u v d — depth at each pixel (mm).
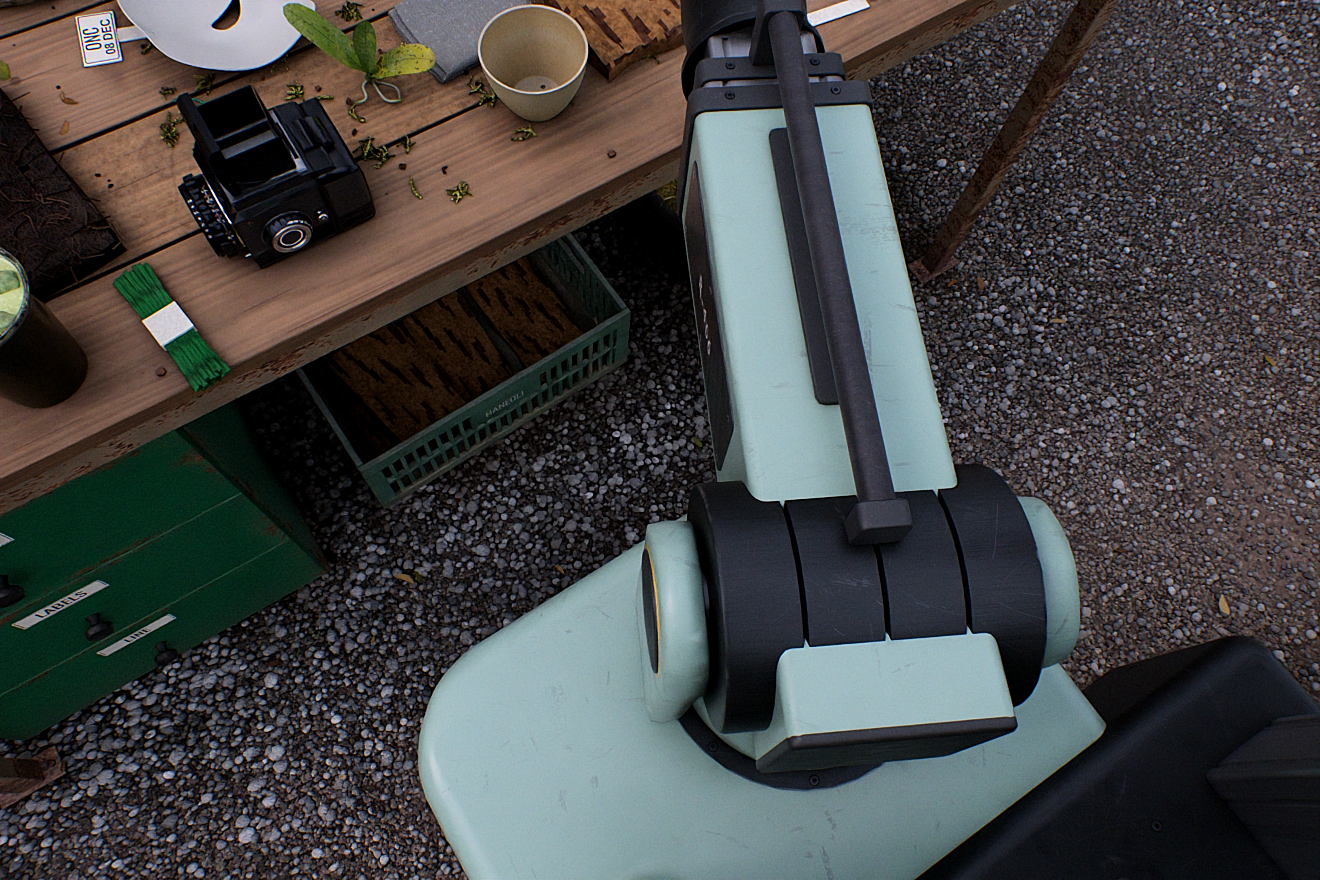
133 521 1122
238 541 1316
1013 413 1835
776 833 545
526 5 933
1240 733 567
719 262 479
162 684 1589
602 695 566
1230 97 2108
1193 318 1924
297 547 1443
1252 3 2201
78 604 1217
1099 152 2047
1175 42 2160
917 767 561
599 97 989
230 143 868
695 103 514
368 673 1611
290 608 1643
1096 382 1865
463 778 546
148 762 1547
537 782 548
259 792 1542
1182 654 627
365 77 963
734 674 403
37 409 846
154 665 1521
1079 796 551
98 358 865
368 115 968
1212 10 2190
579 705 563
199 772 1549
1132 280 1947
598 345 1688
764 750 444
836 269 443
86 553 1124
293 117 856
